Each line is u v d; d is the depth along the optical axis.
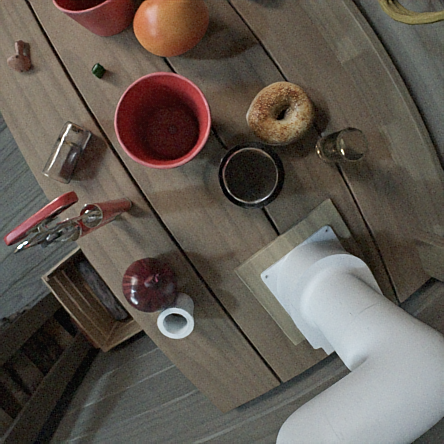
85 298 1.197
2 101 0.338
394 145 0.371
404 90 0.294
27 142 0.353
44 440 0.683
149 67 0.352
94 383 0.945
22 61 0.310
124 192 0.378
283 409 0.440
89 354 1.292
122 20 0.307
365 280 0.335
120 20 0.303
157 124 0.359
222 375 0.438
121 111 0.276
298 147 0.386
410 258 0.430
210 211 0.391
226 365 0.435
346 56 0.342
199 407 0.561
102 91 0.352
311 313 0.316
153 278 0.314
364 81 0.344
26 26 0.320
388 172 0.402
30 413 0.657
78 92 0.358
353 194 0.406
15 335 0.815
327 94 0.376
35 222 0.199
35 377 0.816
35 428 0.632
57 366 0.914
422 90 0.304
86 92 0.350
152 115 0.355
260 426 0.429
